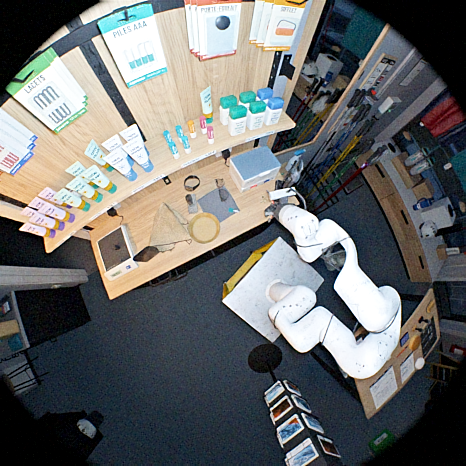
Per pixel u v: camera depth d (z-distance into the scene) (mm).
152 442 1199
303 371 1468
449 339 1223
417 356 583
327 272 1675
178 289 1625
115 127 382
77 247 1669
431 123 794
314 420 567
